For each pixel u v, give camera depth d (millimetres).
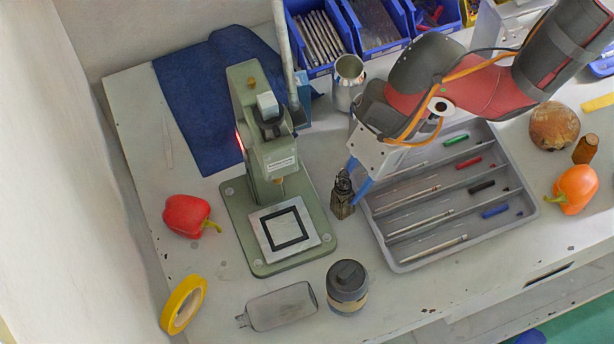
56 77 1054
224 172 1442
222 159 1450
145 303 1163
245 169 1445
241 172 1442
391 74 1170
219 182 1433
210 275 1348
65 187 803
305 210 1373
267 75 1509
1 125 586
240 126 1084
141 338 963
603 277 1915
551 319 2091
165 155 1461
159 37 1562
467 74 1125
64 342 536
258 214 1371
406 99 1159
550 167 1435
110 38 1505
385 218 1389
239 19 1614
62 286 604
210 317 1312
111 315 796
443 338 1853
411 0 1610
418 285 1333
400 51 1564
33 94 799
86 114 1306
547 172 1431
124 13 1461
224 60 1550
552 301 1889
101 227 981
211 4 1539
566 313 2097
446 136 1464
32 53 892
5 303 426
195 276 1256
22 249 515
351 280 1209
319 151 1460
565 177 1347
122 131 1488
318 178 1433
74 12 1403
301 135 1476
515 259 1351
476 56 1147
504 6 1348
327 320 1307
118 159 1673
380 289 1331
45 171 715
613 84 1522
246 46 1553
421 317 1306
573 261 1434
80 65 1520
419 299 1321
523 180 1390
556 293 1899
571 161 1441
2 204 503
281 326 1303
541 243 1364
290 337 1294
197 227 1336
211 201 1415
